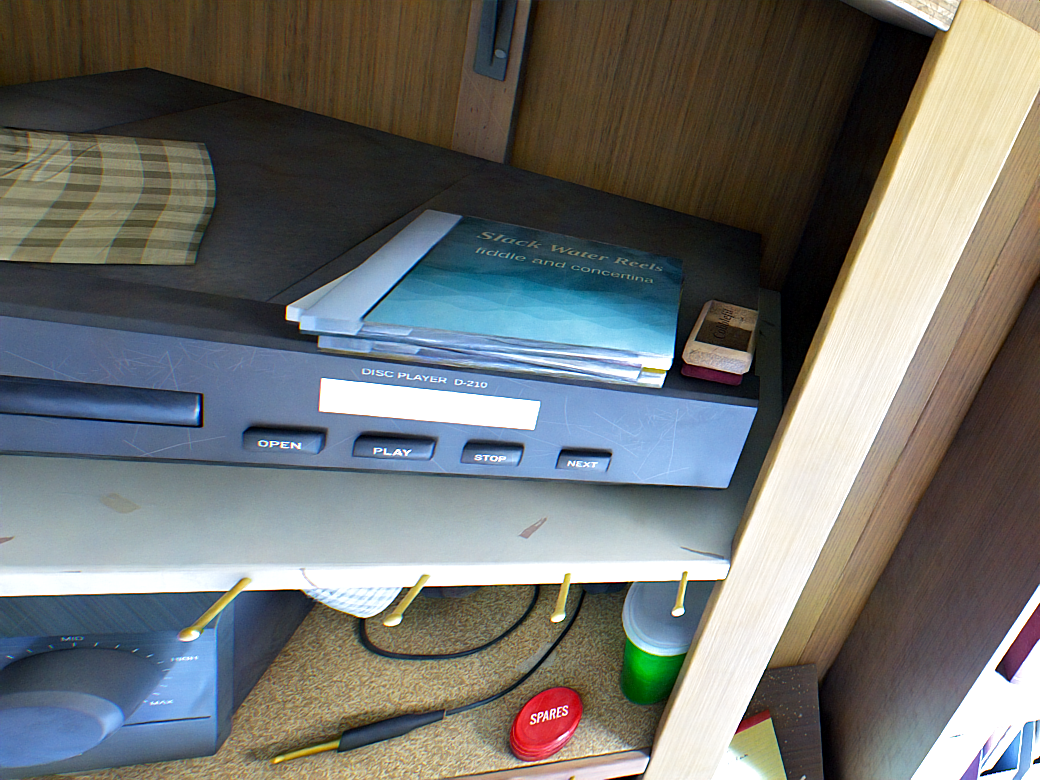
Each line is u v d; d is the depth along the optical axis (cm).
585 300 31.0
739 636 38.6
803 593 98.9
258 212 30.5
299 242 29.8
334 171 36.4
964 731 76.1
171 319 23.0
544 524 32.5
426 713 38.0
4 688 25.2
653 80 54.8
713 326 37.9
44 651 26.5
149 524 25.0
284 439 25.5
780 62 57.9
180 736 30.9
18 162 26.6
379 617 42.1
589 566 31.7
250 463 25.9
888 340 31.4
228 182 31.5
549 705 40.6
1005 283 82.5
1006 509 74.3
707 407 32.8
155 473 26.7
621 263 36.0
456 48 48.7
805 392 31.1
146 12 41.7
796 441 32.5
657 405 31.7
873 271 29.0
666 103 56.1
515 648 44.0
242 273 26.6
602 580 32.4
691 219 53.2
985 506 78.7
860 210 45.5
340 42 46.0
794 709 100.4
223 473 27.9
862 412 33.2
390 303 24.9
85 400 22.6
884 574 100.6
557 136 54.2
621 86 54.1
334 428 26.4
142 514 25.2
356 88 47.6
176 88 36.9
